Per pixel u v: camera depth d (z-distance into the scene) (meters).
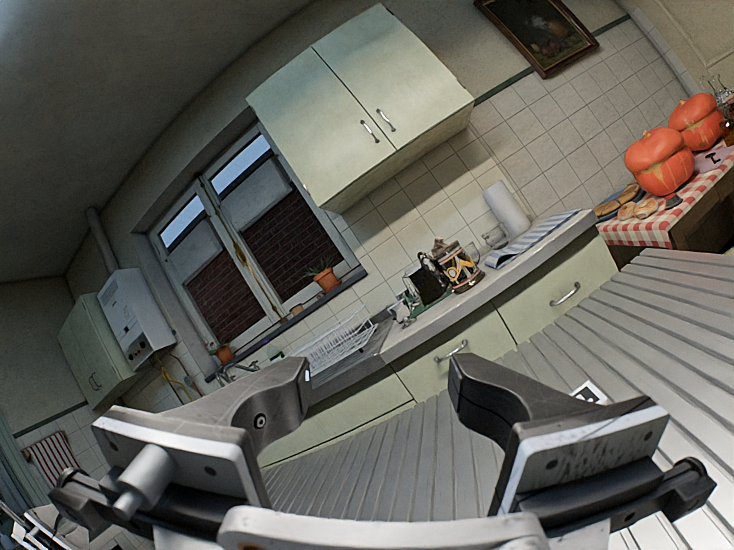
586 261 0.823
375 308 1.537
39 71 0.744
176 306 1.892
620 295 0.598
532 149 1.338
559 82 1.268
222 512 0.052
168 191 1.765
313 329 1.604
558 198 1.337
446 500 0.410
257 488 0.063
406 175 1.453
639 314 0.479
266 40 1.519
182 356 1.793
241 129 1.732
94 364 1.588
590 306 0.656
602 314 0.586
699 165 0.710
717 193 0.632
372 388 0.977
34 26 0.582
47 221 1.460
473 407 0.106
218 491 0.057
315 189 1.204
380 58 1.108
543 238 0.891
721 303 0.310
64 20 0.661
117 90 1.171
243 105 1.577
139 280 1.757
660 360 0.345
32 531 0.156
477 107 1.366
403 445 0.660
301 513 0.585
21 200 1.159
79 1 0.645
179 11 1.024
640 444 0.053
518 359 0.693
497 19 1.255
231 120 1.598
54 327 1.739
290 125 1.199
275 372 0.114
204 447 0.056
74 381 1.692
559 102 1.282
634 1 0.966
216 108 1.610
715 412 0.205
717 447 0.173
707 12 0.647
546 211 1.355
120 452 0.057
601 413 0.059
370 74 1.123
